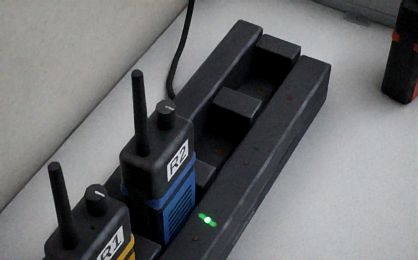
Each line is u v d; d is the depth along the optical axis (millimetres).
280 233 685
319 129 770
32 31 648
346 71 827
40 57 673
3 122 658
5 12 607
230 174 665
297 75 749
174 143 569
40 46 667
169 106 568
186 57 841
